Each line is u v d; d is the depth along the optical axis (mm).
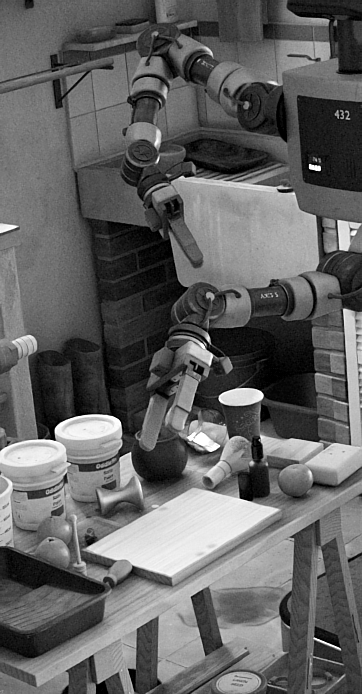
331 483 2800
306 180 3103
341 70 3021
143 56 3384
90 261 5028
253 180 4864
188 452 3012
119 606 2468
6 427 4359
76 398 4991
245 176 4881
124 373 5084
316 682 3056
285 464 2897
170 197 3153
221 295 2666
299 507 2744
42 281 4892
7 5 4618
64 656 2337
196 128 5262
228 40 4985
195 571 2552
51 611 2394
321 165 3054
